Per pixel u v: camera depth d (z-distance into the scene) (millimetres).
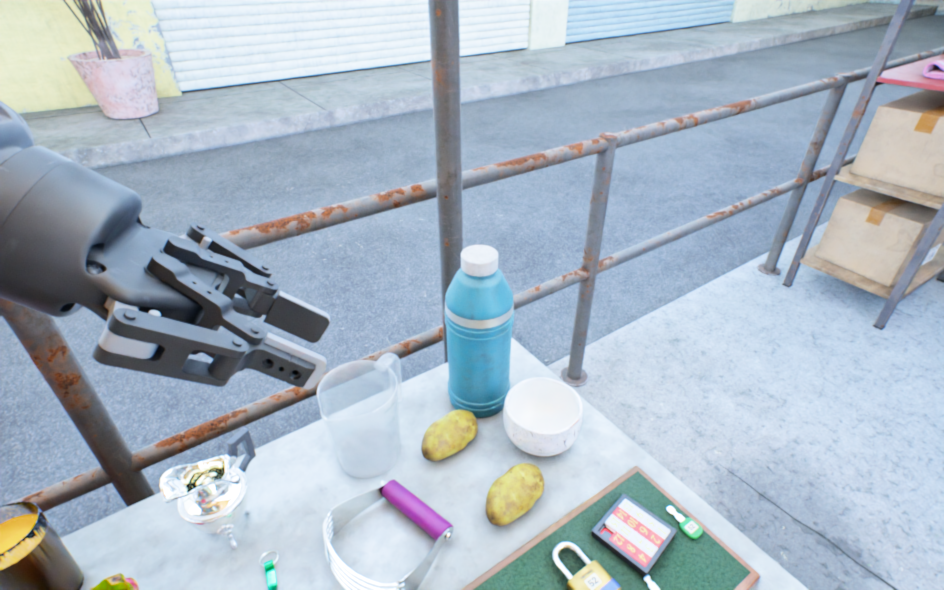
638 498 732
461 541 694
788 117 4302
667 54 5925
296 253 2444
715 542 679
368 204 980
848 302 2116
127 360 236
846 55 6486
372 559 673
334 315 2044
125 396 1682
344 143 3750
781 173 3282
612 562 657
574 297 2148
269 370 285
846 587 1191
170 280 267
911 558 1249
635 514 700
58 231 238
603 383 1730
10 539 585
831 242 2077
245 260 339
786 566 1228
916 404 1655
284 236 911
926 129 1729
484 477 776
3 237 230
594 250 1457
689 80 5427
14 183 233
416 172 3287
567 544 662
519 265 2357
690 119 1440
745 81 5383
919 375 1765
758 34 7101
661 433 1555
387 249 2476
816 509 1350
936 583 1204
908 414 1621
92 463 1469
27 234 233
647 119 4259
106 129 3567
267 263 2369
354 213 968
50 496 895
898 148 1803
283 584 648
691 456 1486
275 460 801
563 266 2350
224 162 3431
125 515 726
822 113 1937
